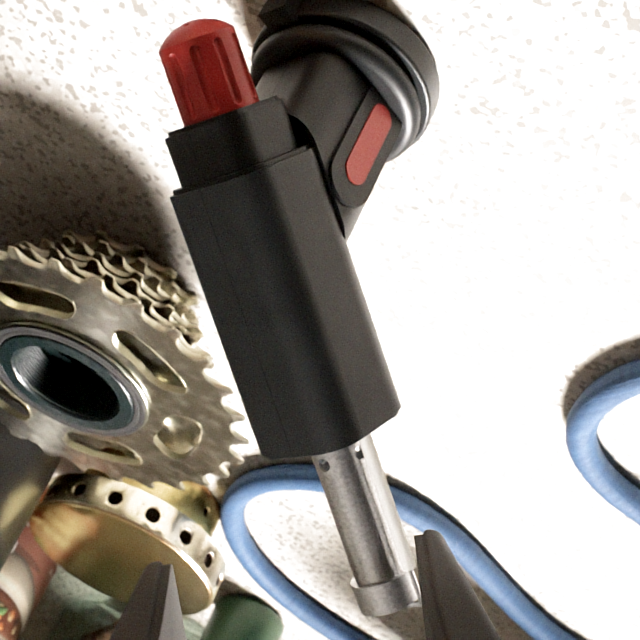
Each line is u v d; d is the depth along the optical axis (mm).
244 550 558
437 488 483
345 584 566
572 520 467
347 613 586
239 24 349
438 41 329
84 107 396
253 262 300
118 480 482
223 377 479
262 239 299
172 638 157
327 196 311
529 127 339
